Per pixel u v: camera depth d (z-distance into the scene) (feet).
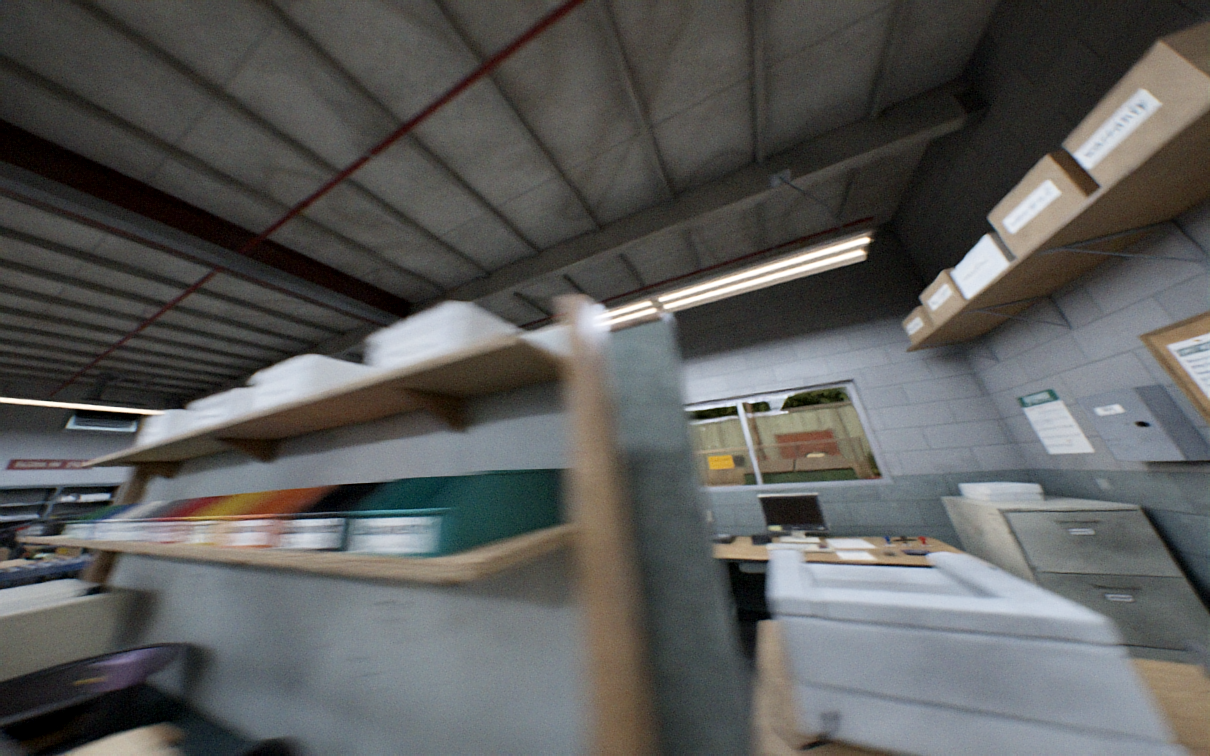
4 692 1.956
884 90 5.791
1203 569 4.372
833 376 8.885
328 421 2.273
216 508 1.748
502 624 1.427
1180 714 1.562
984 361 7.265
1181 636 4.336
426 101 5.676
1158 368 4.248
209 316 11.540
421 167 6.837
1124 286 4.362
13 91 5.150
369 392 1.679
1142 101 2.858
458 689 1.429
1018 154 5.258
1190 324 3.805
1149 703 1.219
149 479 4.058
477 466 1.756
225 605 2.454
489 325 1.606
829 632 1.654
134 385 17.755
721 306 10.894
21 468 15.646
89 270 9.077
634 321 2.485
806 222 9.201
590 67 5.367
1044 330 5.659
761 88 5.625
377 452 2.180
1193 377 3.906
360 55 5.018
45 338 12.403
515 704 1.303
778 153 7.024
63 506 16.334
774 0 4.743
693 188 7.754
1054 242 4.002
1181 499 4.396
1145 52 3.588
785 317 9.887
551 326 8.115
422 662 1.550
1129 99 2.936
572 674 1.242
